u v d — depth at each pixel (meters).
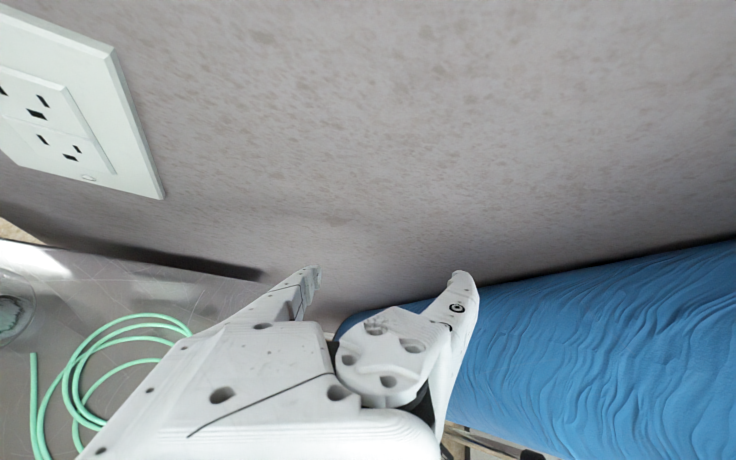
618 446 0.152
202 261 0.341
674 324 0.143
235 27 0.091
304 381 0.057
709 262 0.160
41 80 0.109
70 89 0.112
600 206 0.164
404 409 0.059
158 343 0.267
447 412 0.292
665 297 0.156
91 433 0.232
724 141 0.115
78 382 0.238
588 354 0.166
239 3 0.084
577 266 0.251
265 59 0.100
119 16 0.091
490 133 0.121
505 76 0.098
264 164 0.155
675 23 0.079
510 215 0.182
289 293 0.115
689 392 0.128
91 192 0.203
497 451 0.817
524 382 0.196
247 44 0.095
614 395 0.151
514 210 0.176
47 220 0.261
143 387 0.067
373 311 0.493
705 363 0.126
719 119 0.106
